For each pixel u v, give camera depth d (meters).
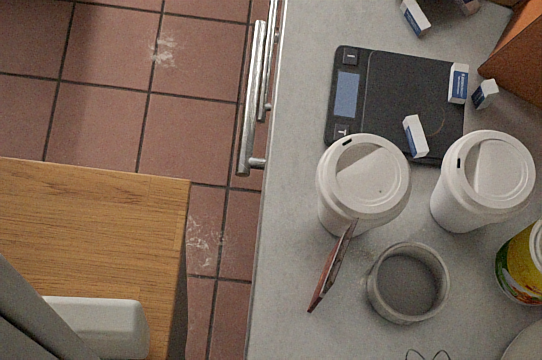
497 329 0.878
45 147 1.834
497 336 0.876
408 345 0.864
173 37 1.941
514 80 0.942
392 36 0.972
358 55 0.942
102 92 1.883
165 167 1.843
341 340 0.860
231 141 1.875
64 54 1.905
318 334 0.859
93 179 0.888
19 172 0.883
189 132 1.872
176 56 1.926
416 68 0.938
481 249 0.903
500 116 0.953
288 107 0.933
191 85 1.908
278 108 0.932
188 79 1.912
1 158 0.886
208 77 1.918
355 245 0.892
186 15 1.962
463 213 0.802
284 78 0.943
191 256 1.788
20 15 1.922
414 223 0.905
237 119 1.894
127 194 0.886
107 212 0.878
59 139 1.840
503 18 0.993
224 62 1.933
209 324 1.748
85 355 0.410
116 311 0.690
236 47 1.947
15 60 1.887
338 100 0.922
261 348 0.850
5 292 0.237
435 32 0.979
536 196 0.928
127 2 1.957
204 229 1.808
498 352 0.871
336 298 0.872
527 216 0.919
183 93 1.900
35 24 1.919
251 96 1.220
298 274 0.877
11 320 0.259
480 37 0.982
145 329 0.753
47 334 0.307
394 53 0.941
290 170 0.911
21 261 0.855
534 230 0.809
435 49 0.972
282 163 0.912
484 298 0.887
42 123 1.848
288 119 0.929
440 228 0.906
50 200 0.877
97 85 1.889
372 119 0.914
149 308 0.852
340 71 0.933
